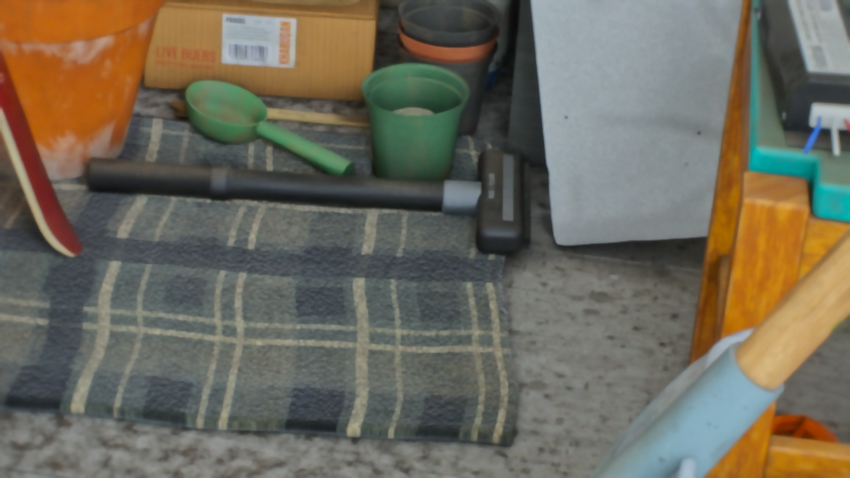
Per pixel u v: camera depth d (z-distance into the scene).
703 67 2.116
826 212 1.375
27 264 2.101
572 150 2.160
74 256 2.121
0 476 1.803
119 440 1.859
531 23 2.288
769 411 1.449
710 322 1.890
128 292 2.067
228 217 2.211
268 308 2.057
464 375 1.968
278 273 2.117
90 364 1.946
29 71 2.147
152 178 2.217
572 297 2.125
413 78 2.310
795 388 2.004
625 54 2.123
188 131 2.369
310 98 2.490
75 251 2.122
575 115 2.149
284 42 2.452
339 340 2.014
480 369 1.978
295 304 2.067
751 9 1.721
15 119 2.078
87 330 2.002
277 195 2.222
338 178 2.224
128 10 2.144
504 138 2.429
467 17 2.427
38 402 1.884
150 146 2.336
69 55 2.141
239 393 1.917
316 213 2.231
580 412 1.944
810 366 2.039
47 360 1.948
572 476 1.855
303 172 2.309
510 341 2.044
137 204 2.224
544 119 2.154
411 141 2.237
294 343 2.003
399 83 2.308
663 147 2.146
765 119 1.444
